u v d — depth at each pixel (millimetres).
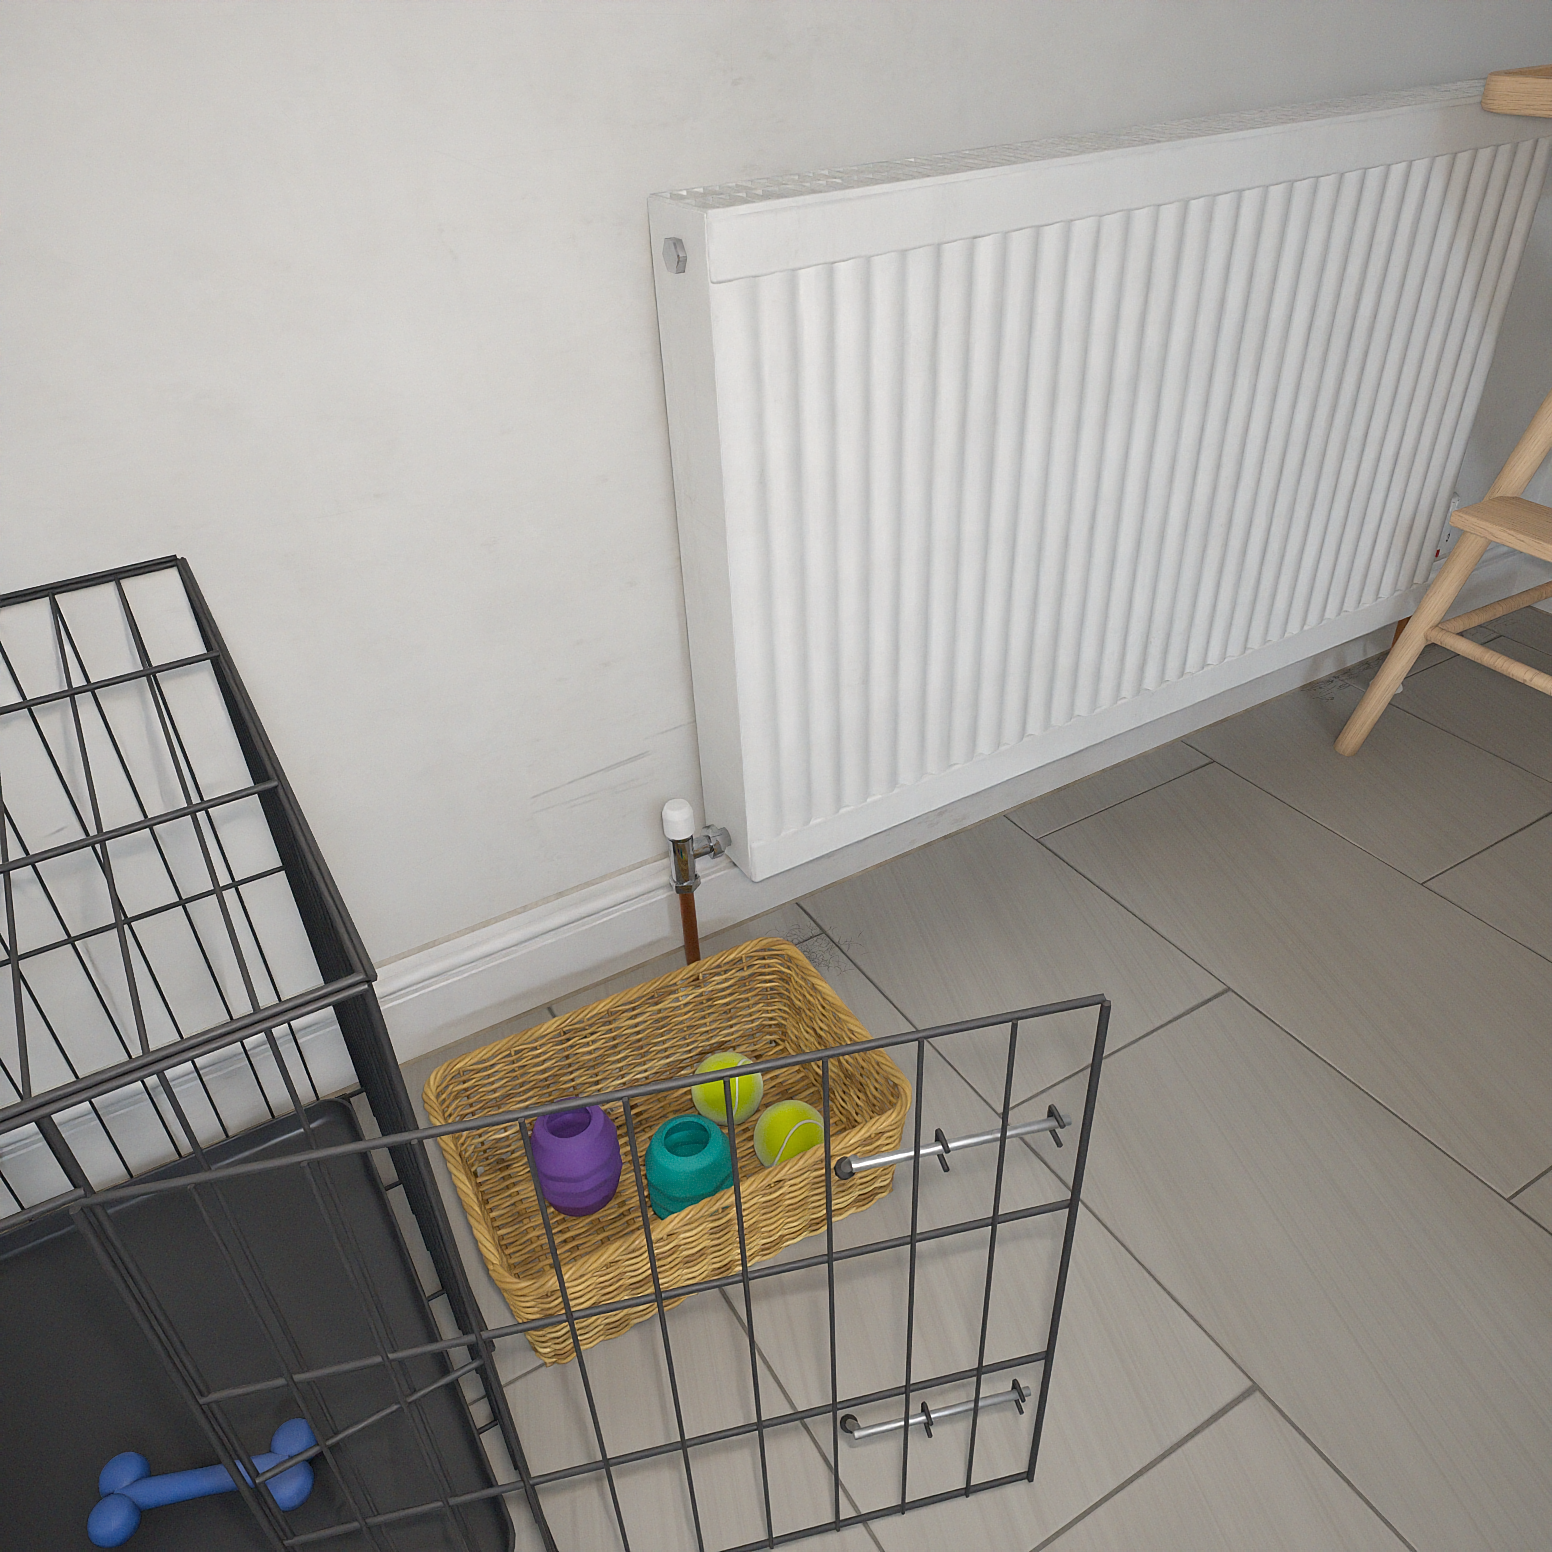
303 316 845
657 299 935
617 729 1155
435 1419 890
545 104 860
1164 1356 920
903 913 1352
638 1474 865
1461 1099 1108
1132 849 1429
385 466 924
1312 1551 807
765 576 1000
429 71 813
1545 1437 860
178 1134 1098
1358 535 1412
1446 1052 1154
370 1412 897
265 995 1095
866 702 1130
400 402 907
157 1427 894
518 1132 1089
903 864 1423
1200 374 1150
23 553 826
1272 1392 895
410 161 833
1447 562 1423
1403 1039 1170
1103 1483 847
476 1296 986
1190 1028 1194
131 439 827
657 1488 857
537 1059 1065
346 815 1050
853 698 1119
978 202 932
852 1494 848
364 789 1047
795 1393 909
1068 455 1111
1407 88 1234
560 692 1102
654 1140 988
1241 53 1151
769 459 954
